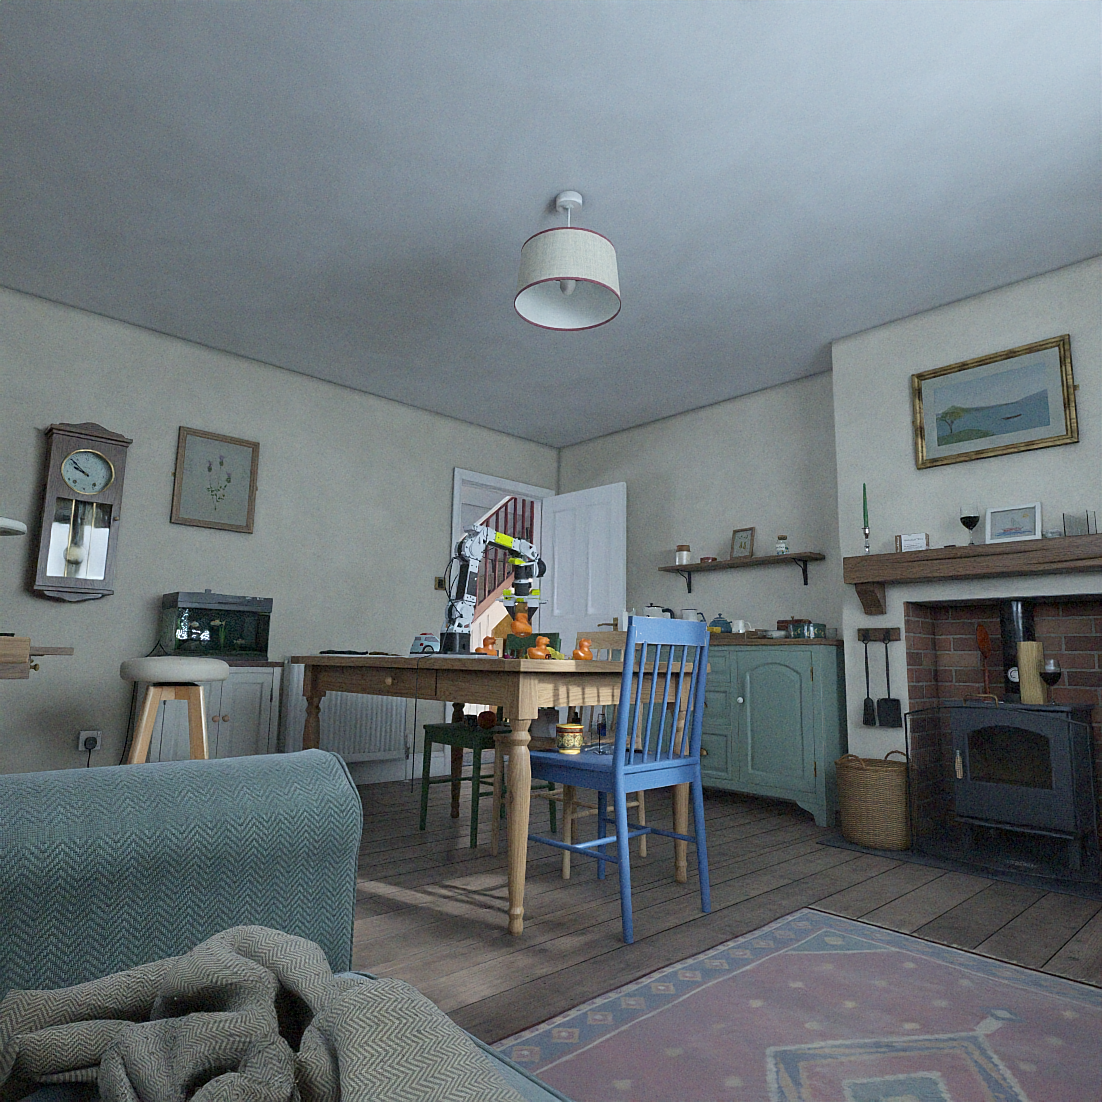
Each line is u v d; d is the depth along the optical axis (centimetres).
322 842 78.1
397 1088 43.3
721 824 341.9
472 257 304.9
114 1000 52.2
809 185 255.4
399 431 476.6
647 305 343.1
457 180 256.1
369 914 213.2
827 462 409.0
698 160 243.7
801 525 416.3
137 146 241.9
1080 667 312.3
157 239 295.8
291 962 52.2
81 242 299.0
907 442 343.4
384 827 323.4
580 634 321.3
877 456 353.1
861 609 350.4
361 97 219.0
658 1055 138.0
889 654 338.5
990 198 260.7
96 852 64.1
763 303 339.2
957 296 329.6
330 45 200.6
